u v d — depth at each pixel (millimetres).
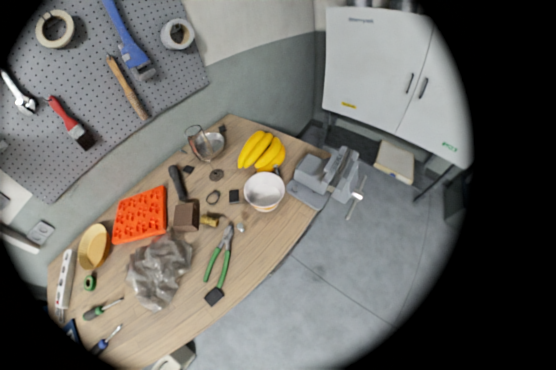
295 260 944
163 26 411
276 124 1272
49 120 297
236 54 708
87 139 394
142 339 208
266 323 676
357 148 1262
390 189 1019
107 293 305
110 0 251
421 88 457
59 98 299
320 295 713
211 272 332
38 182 313
